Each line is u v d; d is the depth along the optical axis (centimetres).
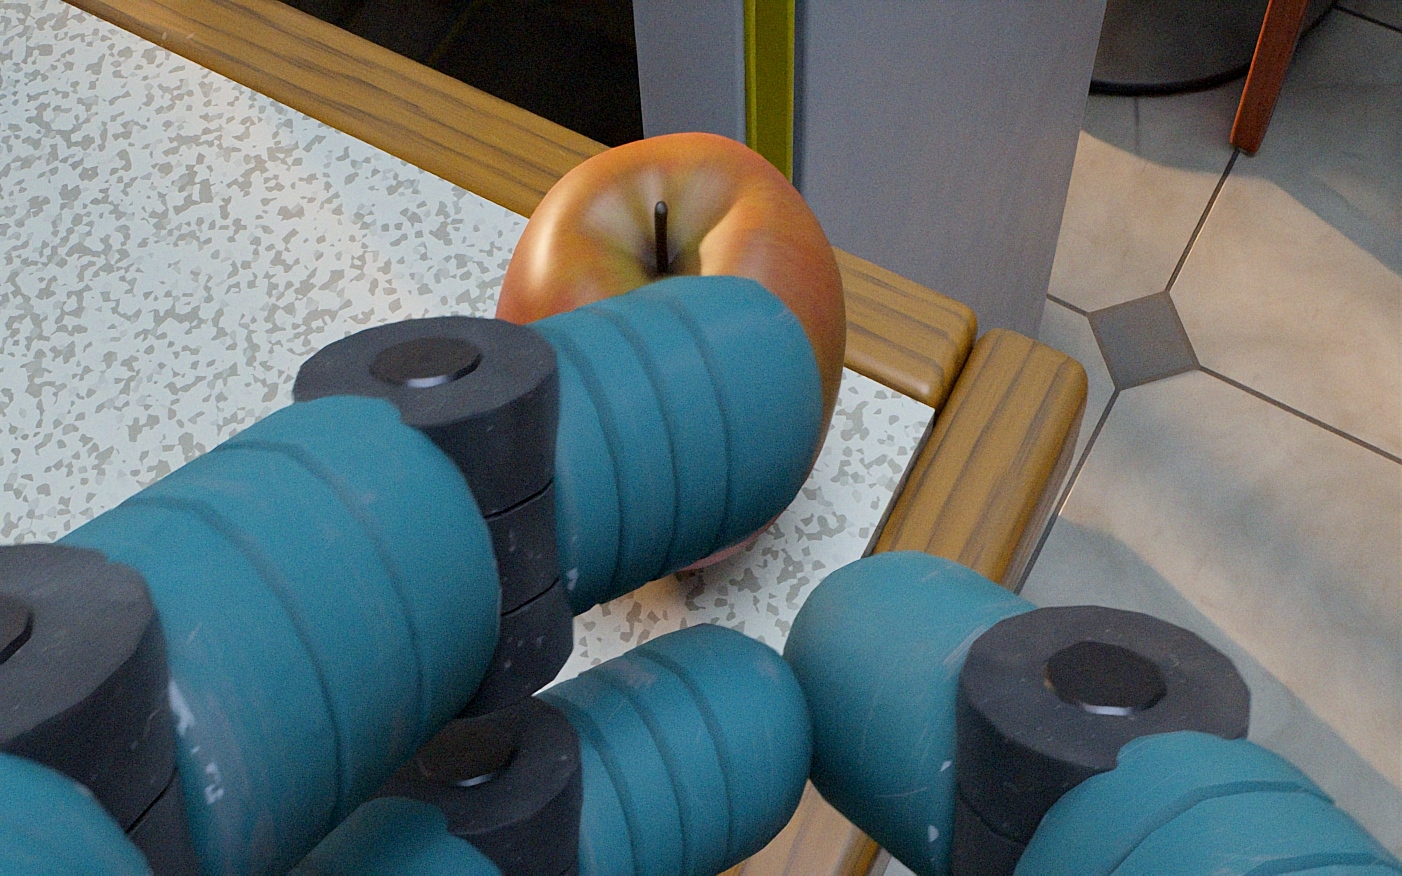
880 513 30.4
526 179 34.8
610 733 16.1
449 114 35.9
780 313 15.2
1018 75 76.6
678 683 16.7
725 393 14.6
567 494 13.8
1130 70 133.2
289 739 10.9
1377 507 115.8
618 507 14.1
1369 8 136.0
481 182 35.0
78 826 8.8
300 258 34.6
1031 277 100.1
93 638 9.6
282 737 10.8
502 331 14.2
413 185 35.2
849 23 52.9
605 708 16.3
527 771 15.4
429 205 34.9
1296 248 126.2
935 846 16.7
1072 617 16.7
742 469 14.9
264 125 36.4
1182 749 14.4
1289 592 113.6
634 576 14.8
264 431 12.4
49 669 9.4
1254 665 111.5
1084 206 130.2
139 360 33.9
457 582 12.4
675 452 14.4
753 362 14.8
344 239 34.7
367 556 11.7
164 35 38.0
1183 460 119.1
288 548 11.2
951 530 30.0
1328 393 120.3
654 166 26.1
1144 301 125.6
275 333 33.8
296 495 11.5
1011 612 17.1
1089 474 119.5
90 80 37.7
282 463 11.8
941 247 76.1
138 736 9.6
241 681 10.6
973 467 30.5
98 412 33.4
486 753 15.6
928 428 31.4
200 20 38.0
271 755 10.8
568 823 15.3
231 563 10.9
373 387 13.2
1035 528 31.6
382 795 15.2
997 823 15.4
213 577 10.7
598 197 25.8
